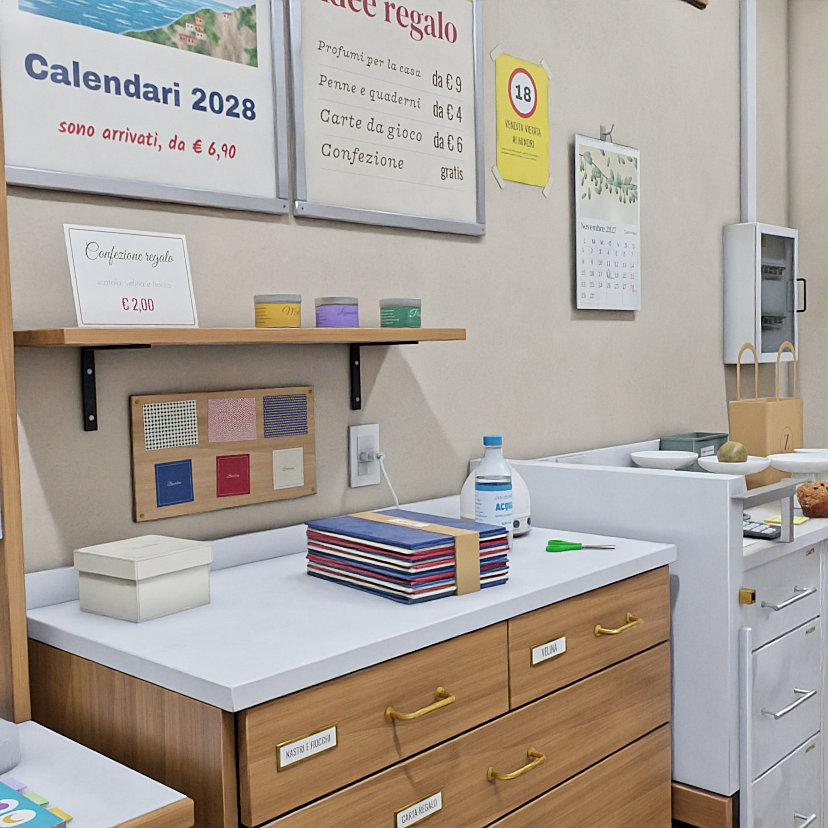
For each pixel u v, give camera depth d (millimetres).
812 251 3366
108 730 1278
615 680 1681
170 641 1273
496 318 2258
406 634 1296
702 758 1858
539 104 2355
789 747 2107
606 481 1962
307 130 1827
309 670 1175
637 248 2663
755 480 2577
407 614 1377
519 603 1473
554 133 2404
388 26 1973
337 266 1900
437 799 1351
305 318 1845
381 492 2002
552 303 2416
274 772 1144
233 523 1736
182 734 1164
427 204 2069
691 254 2919
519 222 2312
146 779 1145
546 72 2371
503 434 2288
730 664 1815
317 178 1848
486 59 2209
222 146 1691
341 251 1906
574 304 2484
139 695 1223
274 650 1223
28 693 1337
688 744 1876
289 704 1158
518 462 2129
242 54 1716
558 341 2438
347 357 1925
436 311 2109
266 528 1790
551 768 1550
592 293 2511
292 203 1815
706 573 1830
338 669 1209
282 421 1797
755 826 1992
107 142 1535
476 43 2162
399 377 2032
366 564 1511
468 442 2197
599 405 2579
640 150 2696
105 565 1390
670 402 2850
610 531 1963
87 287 1409
